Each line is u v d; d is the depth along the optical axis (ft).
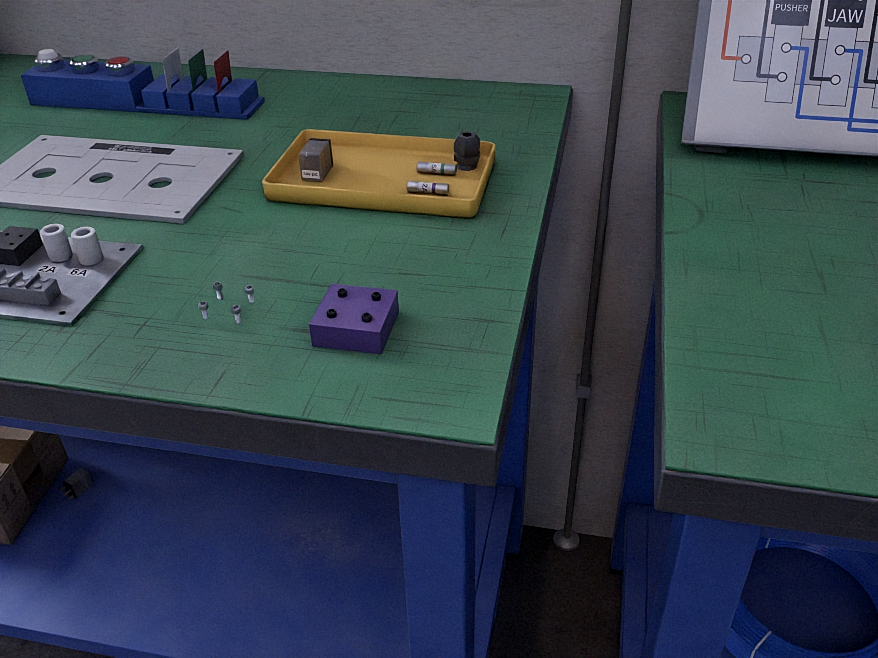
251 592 3.832
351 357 1.952
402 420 1.780
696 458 1.674
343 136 2.795
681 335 1.989
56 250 2.259
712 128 2.709
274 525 4.137
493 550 3.987
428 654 2.390
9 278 2.142
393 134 2.919
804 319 2.027
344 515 4.177
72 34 3.560
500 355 1.945
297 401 1.836
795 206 2.459
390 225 2.426
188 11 3.390
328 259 2.289
